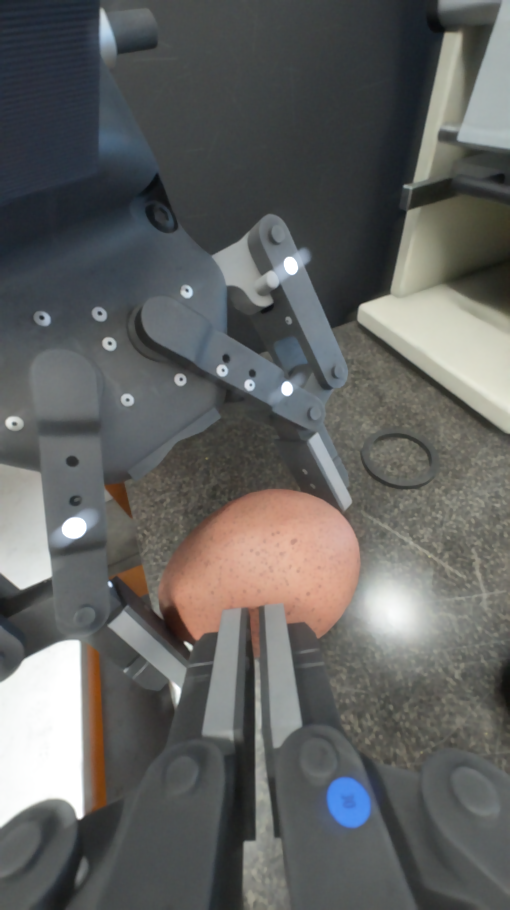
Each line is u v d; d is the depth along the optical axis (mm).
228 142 300
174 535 295
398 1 282
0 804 299
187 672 71
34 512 496
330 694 62
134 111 262
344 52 290
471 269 452
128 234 79
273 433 360
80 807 293
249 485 321
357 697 211
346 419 363
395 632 232
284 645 70
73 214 65
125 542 1316
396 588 250
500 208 401
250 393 95
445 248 408
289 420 111
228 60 264
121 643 92
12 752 321
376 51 299
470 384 325
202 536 113
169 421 89
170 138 282
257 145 310
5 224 56
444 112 300
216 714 56
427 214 365
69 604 79
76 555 79
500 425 311
